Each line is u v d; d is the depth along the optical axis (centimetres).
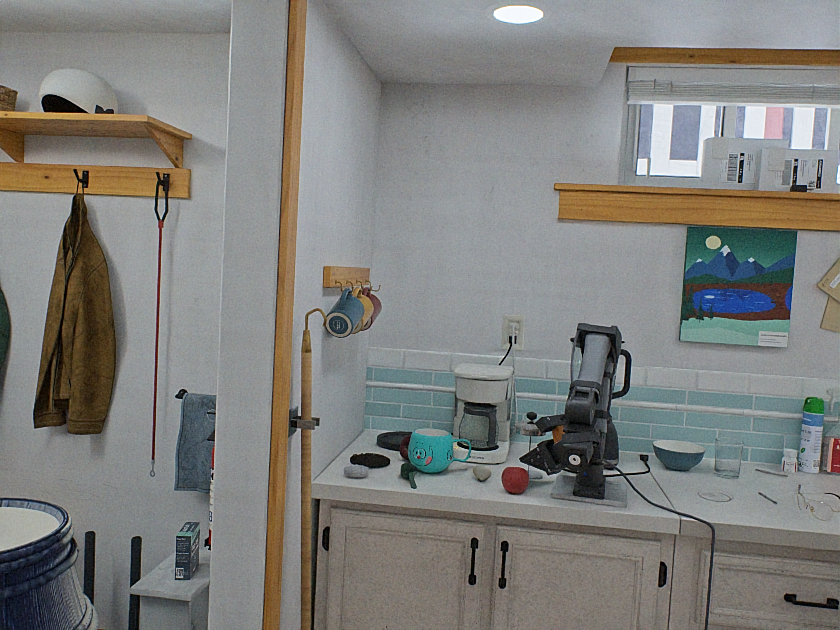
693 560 173.1
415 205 237.8
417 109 236.1
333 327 185.1
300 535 176.4
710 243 223.4
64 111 240.0
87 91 227.3
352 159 204.9
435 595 181.3
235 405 149.9
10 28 251.1
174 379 253.0
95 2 220.5
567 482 188.9
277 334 148.2
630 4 158.7
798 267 222.2
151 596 206.8
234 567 151.8
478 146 234.0
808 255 221.6
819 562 167.7
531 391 234.7
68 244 248.9
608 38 181.8
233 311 148.9
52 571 150.4
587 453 163.4
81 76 227.3
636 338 230.1
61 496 261.5
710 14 161.9
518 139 232.1
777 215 220.4
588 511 171.8
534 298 234.0
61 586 153.6
